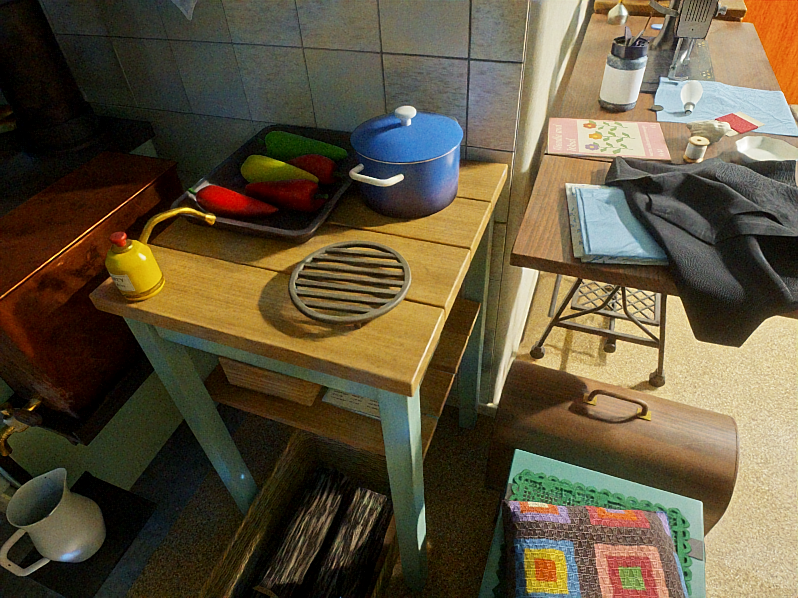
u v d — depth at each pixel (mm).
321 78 922
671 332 1612
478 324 1113
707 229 712
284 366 690
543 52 802
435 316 632
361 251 706
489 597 788
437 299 654
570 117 1035
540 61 797
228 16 906
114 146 951
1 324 663
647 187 792
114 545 948
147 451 1213
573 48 1398
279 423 1448
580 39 1608
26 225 761
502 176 865
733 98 1063
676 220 717
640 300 1530
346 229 776
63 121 915
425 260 712
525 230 768
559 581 724
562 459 1084
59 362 744
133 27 992
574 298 1547
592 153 916
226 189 795
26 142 931
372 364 582
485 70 810
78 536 878
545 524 790
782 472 1257
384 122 775
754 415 1379
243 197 789
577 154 918
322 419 876
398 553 1140
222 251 754
